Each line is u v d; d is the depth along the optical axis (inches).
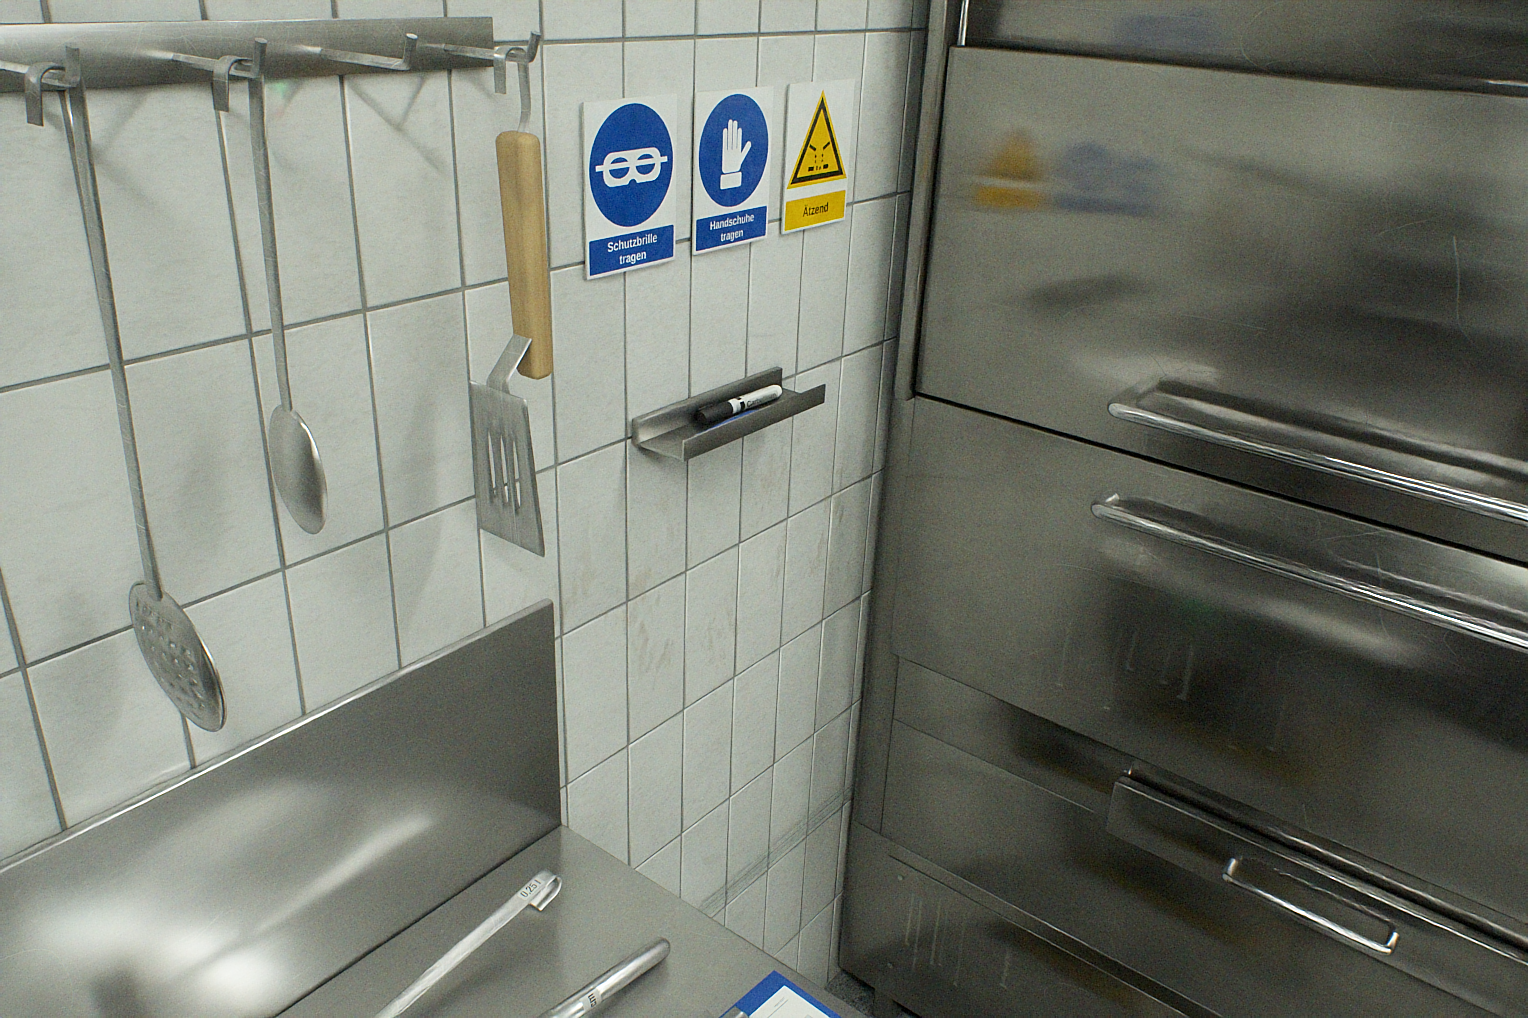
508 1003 45.90
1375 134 47.85
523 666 50.18
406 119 38.77
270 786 41.65
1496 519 47.60
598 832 58.96
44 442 32.83
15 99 29.87
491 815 51.37
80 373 33.12
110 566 35.35
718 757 65.85
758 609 64.59
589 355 48.62
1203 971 67.07
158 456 35.51
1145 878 67.56
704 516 58.17
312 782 43.07
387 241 39.54
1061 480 61.62
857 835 81.17
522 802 52.76
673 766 62.53
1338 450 52.50
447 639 47.02
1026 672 66.73
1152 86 52.63
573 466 49.82
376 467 41.89
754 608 64.24
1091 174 55.55
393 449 42.24
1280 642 56.99
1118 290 56.47
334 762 43.61
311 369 38.71
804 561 66.94
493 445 41.88
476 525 46.45
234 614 39.13
